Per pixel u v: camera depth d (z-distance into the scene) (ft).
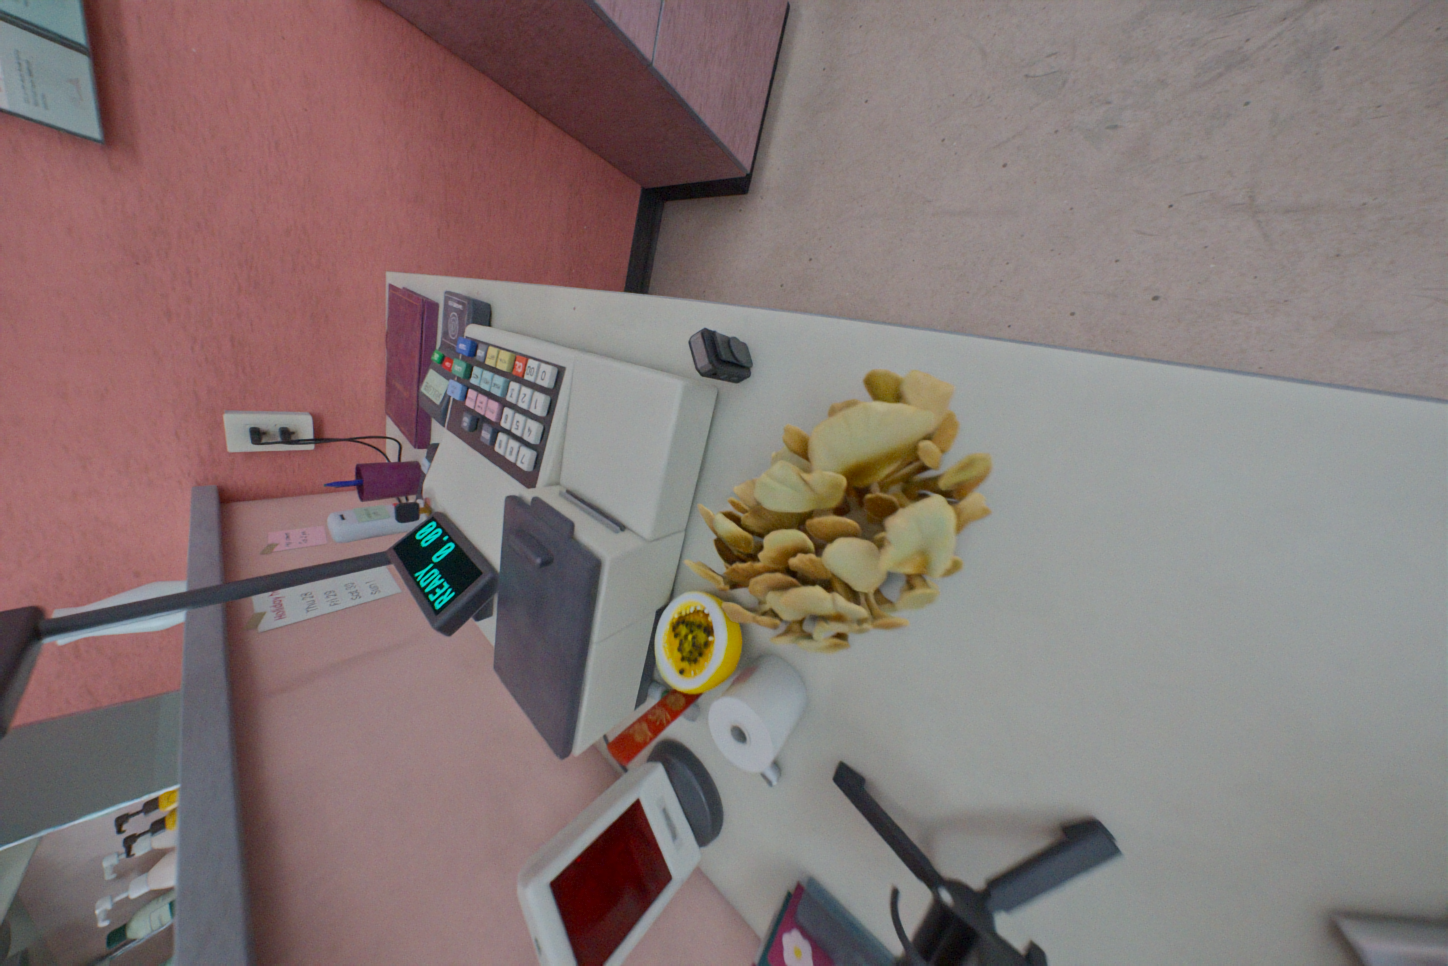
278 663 1.422
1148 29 1.913
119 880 2.404
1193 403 0.471
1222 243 1.843
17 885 1.852
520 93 2.668
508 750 1.335
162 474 2.055
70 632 0.879
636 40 2.012
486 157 2.742
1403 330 1.554
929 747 0.706
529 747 1.363
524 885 0.789
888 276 2.822
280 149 1.995
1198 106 1.841
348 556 2.097
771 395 0.846
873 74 2.737
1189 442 0.476
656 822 0.971
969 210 2.478
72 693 2.039
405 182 2.446
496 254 3.028
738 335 0.883
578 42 2.076
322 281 2.306
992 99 2.341
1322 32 1.598
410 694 1.441
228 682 1.228
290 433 2.292
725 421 0.927
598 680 0.929
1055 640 0.579
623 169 3.522
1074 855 0.549
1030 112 2.238
